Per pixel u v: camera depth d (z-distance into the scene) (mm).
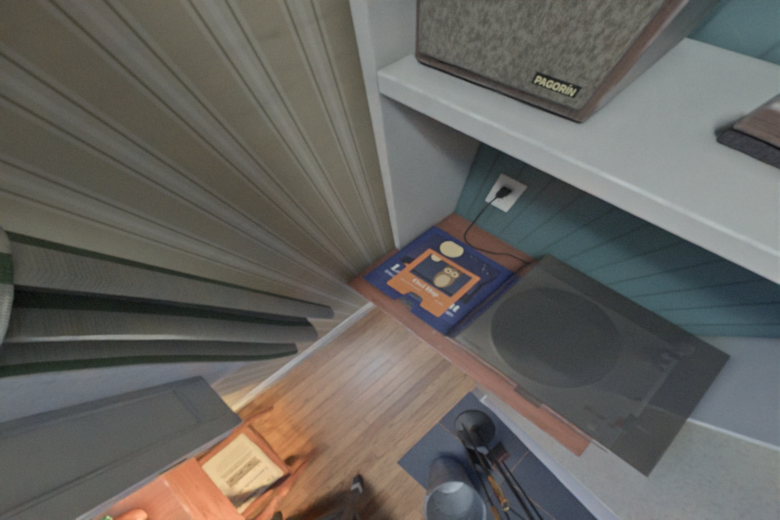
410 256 696
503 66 171
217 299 214
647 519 369
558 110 179
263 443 1025
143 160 188
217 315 259
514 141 186
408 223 581
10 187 155
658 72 208
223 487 958
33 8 116
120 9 131
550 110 183
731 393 412
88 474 307
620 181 163
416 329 630
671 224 165
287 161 273
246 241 331
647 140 177
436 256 687
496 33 157
